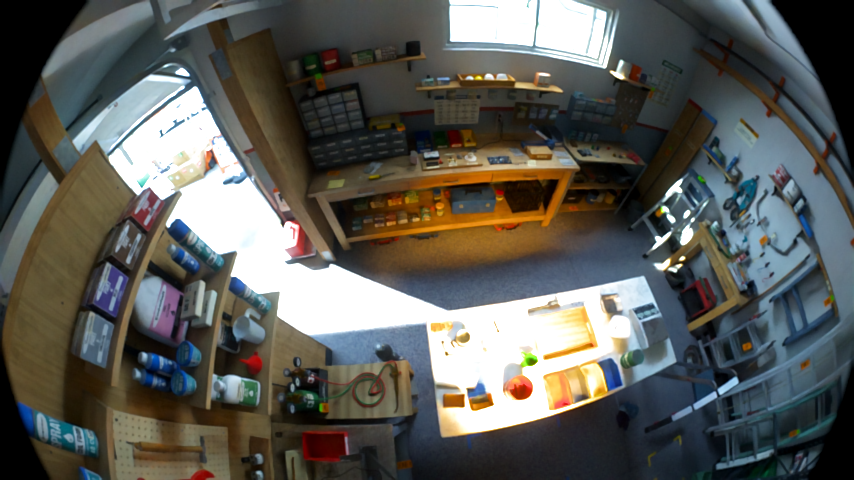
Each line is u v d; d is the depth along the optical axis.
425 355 2.098
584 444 1.570
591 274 2.401
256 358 0.831
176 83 1.022
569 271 2.436
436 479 1.552
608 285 1.534
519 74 1.729
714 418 1.314
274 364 1.239
